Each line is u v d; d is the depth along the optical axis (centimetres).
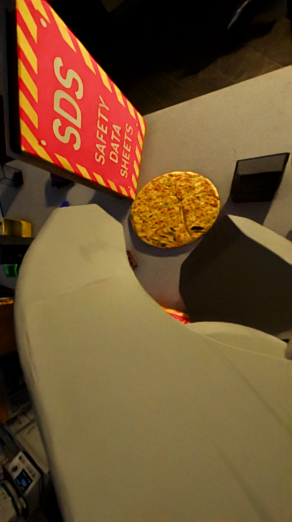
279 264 5.6
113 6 113.7
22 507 131.9
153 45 116.2
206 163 42.0
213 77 102.7
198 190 42.9
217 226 8.9
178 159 45.1
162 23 111.2
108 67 135.2
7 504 125.6
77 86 31.1
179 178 44.7
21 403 190.1
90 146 36.5
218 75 101.3
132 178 49.9
